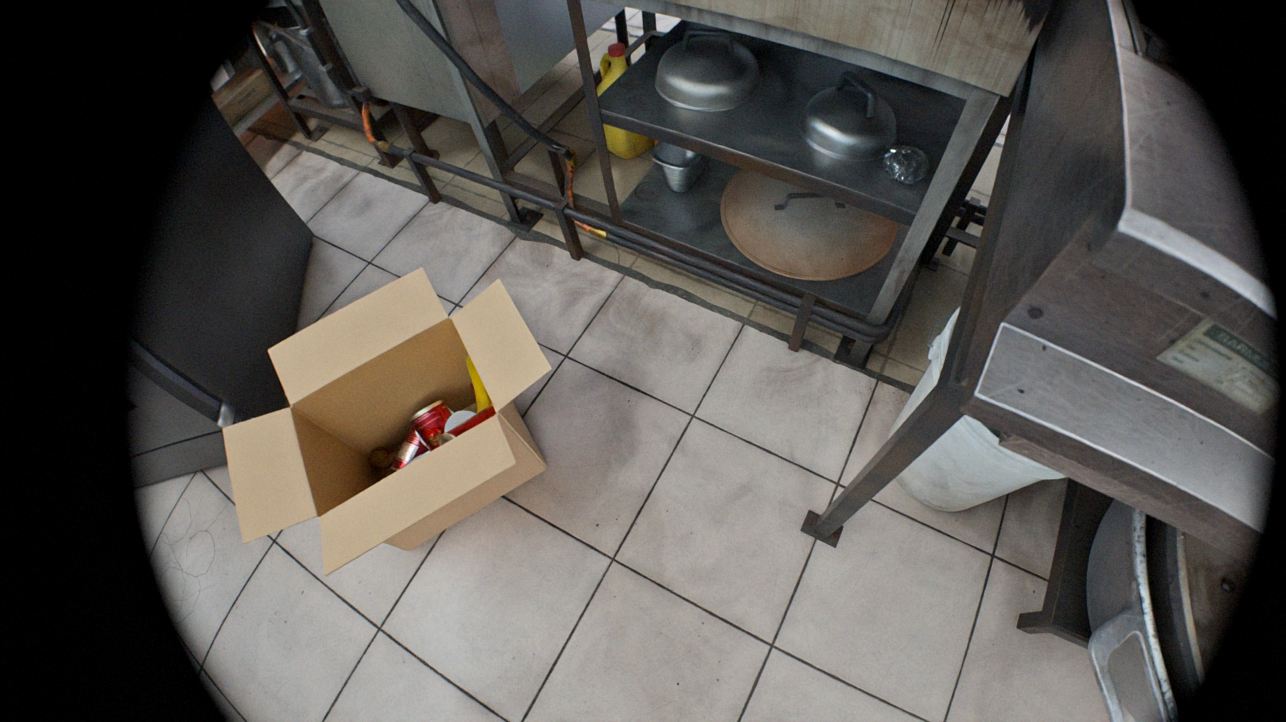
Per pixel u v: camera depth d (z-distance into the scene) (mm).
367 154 1495
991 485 771
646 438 1051
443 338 894
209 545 939
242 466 705
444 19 908
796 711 823
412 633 878
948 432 746
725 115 855
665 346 1153
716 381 1111
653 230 1092
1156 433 282
